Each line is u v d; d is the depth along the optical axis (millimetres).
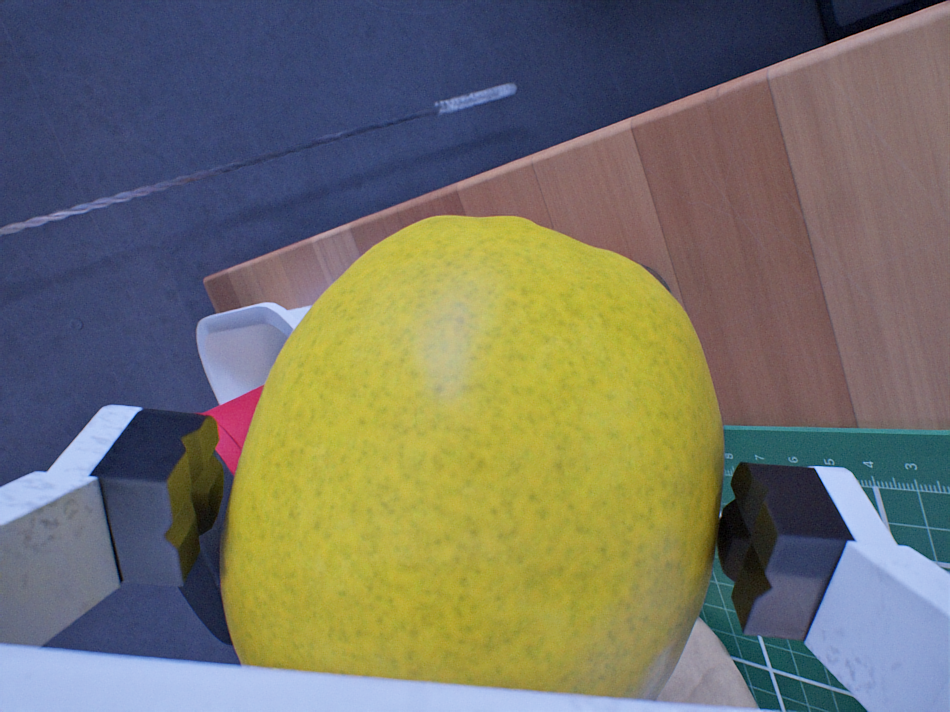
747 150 178
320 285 370
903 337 168
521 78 670
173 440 98
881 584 87
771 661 236
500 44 657
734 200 185
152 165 480
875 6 895
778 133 171
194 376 490
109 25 468
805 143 167
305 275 378
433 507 86
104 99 464
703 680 227
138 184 474
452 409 88
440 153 614
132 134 473
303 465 94
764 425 206
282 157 533
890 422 178
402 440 88
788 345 190
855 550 90
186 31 496
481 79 643
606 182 213
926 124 148
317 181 548
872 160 158
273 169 528
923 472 174
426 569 85
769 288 188
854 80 154
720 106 178
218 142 506
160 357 478
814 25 979
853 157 160
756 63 894
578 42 715
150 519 93
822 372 186
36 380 436
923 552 182
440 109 583
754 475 101
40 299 439
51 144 446
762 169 177
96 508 91
